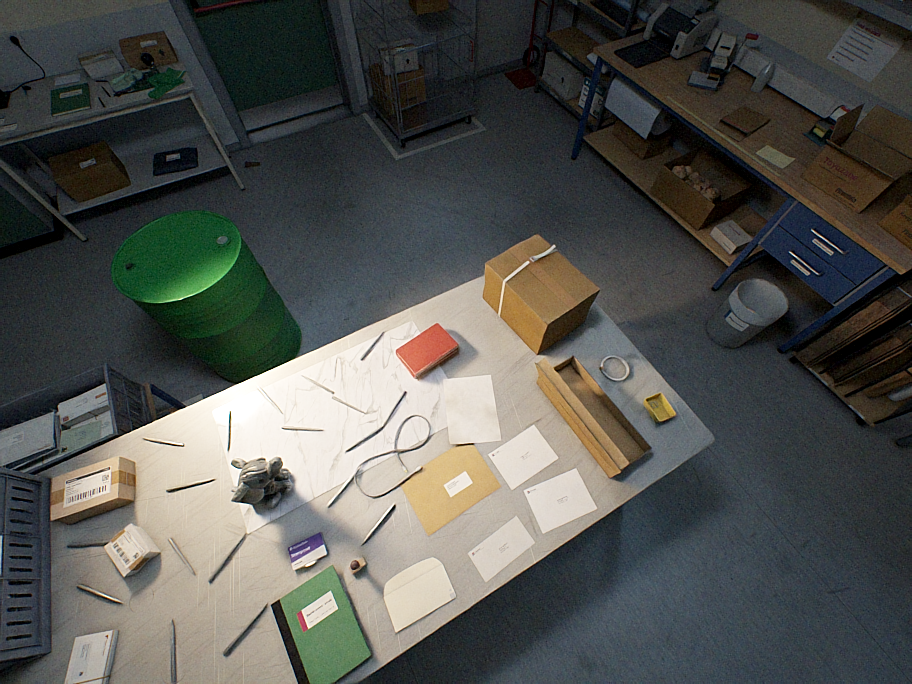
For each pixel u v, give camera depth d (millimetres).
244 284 2066
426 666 1916
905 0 1966
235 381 2586
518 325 1840
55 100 2625
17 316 2840
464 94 4251
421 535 1479
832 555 2169
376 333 1897
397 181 3576
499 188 3549
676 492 2317
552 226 3332
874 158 2181
